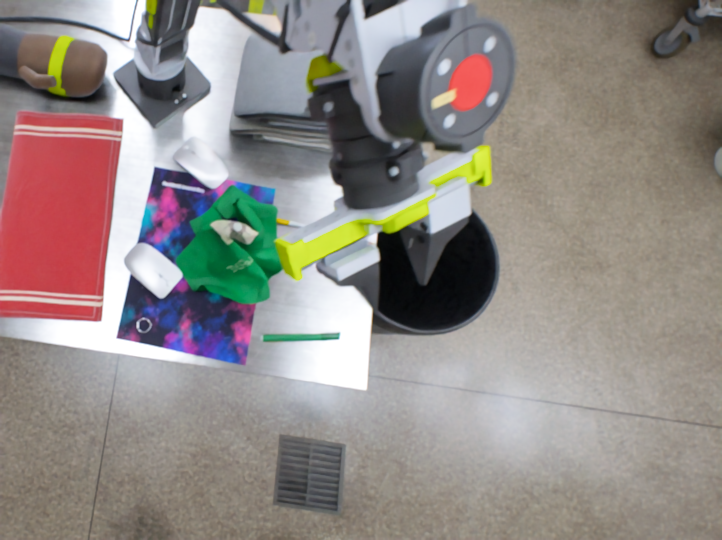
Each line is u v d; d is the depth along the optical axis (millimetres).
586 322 1600
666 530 1475
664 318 1600
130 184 758
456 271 1145
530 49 1798
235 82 791
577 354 1580
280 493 1515
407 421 1544
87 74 718
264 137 752
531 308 1610
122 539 1484
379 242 1427
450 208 321
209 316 716
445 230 331
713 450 1518
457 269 1142
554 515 1486
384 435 1536
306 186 755
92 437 1543
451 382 1566
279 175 759
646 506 1488
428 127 215
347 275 321
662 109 1746
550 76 1775
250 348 707
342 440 1534
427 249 339
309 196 752
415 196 297
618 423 1537
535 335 1593
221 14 816
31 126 766
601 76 1773
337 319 714
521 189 1692
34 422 1554
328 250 321
